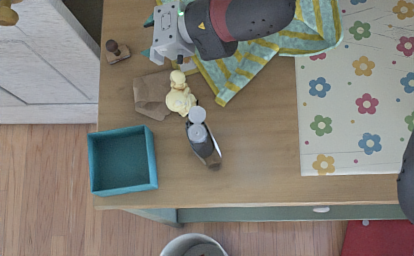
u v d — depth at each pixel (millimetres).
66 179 1819
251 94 1014
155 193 989
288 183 961
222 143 997
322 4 1014
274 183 964
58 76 1384
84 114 1731
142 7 1093
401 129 959
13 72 1364
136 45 1073
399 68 988
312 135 978
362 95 984
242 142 992
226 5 844
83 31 1153
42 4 985
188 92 935
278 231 1680
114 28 1090
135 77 1055
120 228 1750
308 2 1010
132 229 1744
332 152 965
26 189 1829
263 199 960
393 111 969
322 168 960
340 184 948
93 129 1853
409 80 980
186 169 993
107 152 1020
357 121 973
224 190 973
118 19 1094
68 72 1343
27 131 1884
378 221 1635
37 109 1689
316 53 996
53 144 1858
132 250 1726
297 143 978
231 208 1529
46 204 1805
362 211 1479
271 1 809
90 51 1203
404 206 710
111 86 1057
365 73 994
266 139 987
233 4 833
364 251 1618
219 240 1697
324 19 1009
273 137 987
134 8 1095
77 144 1846
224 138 999
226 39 882
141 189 974
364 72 995
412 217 703
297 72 1013
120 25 1090
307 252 1652
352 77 996
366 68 997
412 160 694
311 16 1005
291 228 1677
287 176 964
